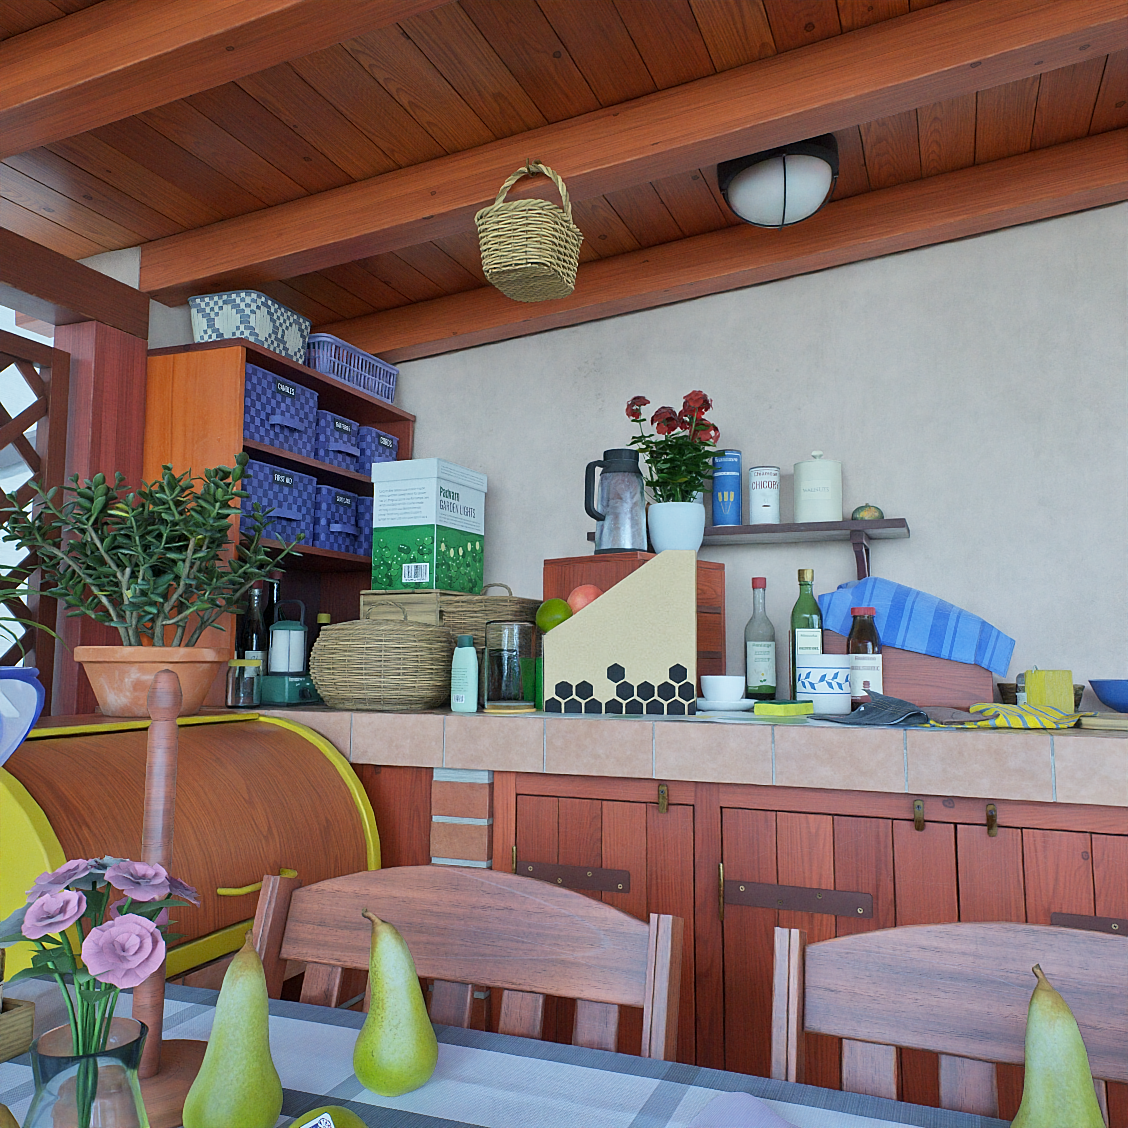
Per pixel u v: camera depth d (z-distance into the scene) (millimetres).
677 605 1853
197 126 1890
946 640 2011
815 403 2468
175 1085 767
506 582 2738
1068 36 1630
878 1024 846
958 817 1519
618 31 1705
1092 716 1628
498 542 2758
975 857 1505
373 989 794
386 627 1964
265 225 2198
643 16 1673
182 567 1722
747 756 1599
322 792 1720
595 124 1921
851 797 1578
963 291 2364
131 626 1725
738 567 2501
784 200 2064
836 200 2368
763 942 1608
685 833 1671
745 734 1603
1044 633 2233
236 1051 696
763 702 1847
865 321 2441
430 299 2761
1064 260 2290
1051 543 2245
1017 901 1480
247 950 734
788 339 2508
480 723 1780
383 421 2875
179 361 2248
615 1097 783
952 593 2311
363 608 2430
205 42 1482
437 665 1994
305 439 2429
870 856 1560
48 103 1603
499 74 1795
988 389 2323
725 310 2576
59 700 2087
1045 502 2257
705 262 2471
